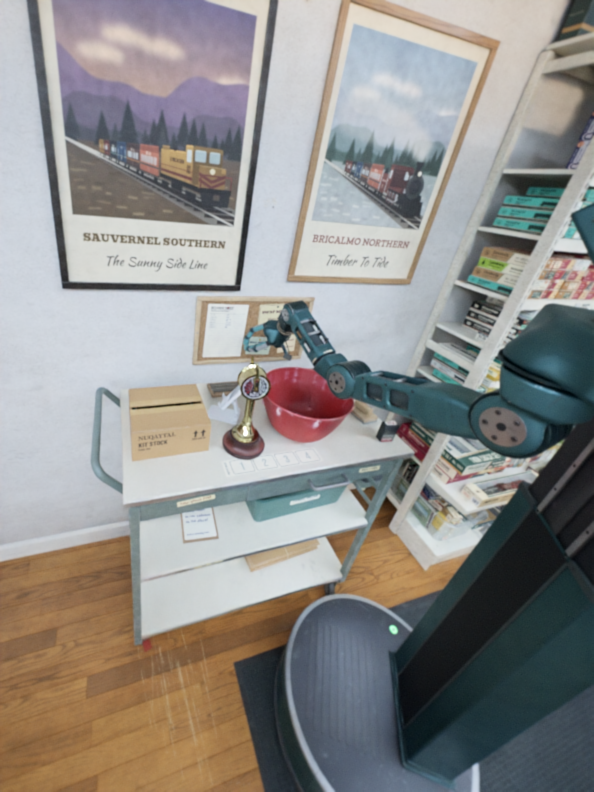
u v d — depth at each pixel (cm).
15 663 113.3
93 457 80.4
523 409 47.2
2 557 140.5
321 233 113.6
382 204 115.2
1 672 111.0
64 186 86.1
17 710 103.8
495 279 124.2
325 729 89.7
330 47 89.3
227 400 104.9
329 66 90.5
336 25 87.0
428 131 107.7
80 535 148.0
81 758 96.7
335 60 89.7
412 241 126.2
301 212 107.2
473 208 128.0
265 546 108.3
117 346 112.0
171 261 103.3
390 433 104.6
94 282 98.7
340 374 79.9
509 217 119.1
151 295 107.1
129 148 86.4
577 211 42.0
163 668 116.3
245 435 93.3
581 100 119.5
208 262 106.9
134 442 85.2
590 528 52.6
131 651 119.5
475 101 106.5
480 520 171.0
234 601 123.6
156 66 80.2
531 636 58.5
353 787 81.4
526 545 64.1
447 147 112.3
